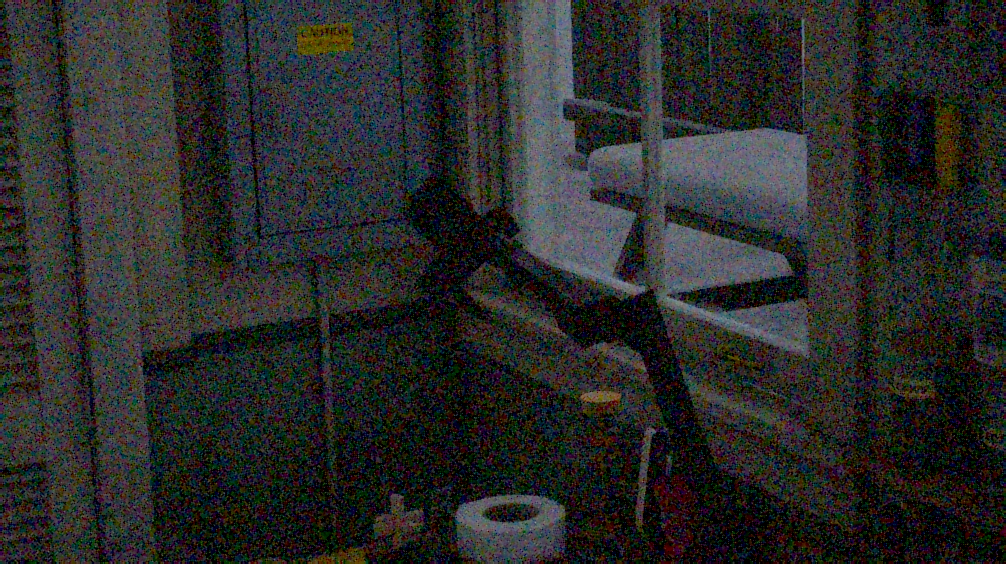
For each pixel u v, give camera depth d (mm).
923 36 2153
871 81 2287
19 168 3045
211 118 3224
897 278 2248
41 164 3051
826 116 2344
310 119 3210
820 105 2353
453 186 3385
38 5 3011
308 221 3237
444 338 3492
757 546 2320
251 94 3182
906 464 2137
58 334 3104
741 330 2704
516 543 2637
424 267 3453
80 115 3045
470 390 3471
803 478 2488
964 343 2151
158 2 3093
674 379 2301
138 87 3100
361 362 3426
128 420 3156
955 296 2155
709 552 2252
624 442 2818
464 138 3319
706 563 2259
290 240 3231
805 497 2489
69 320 3109
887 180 2188
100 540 3187
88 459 3158
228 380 3319
